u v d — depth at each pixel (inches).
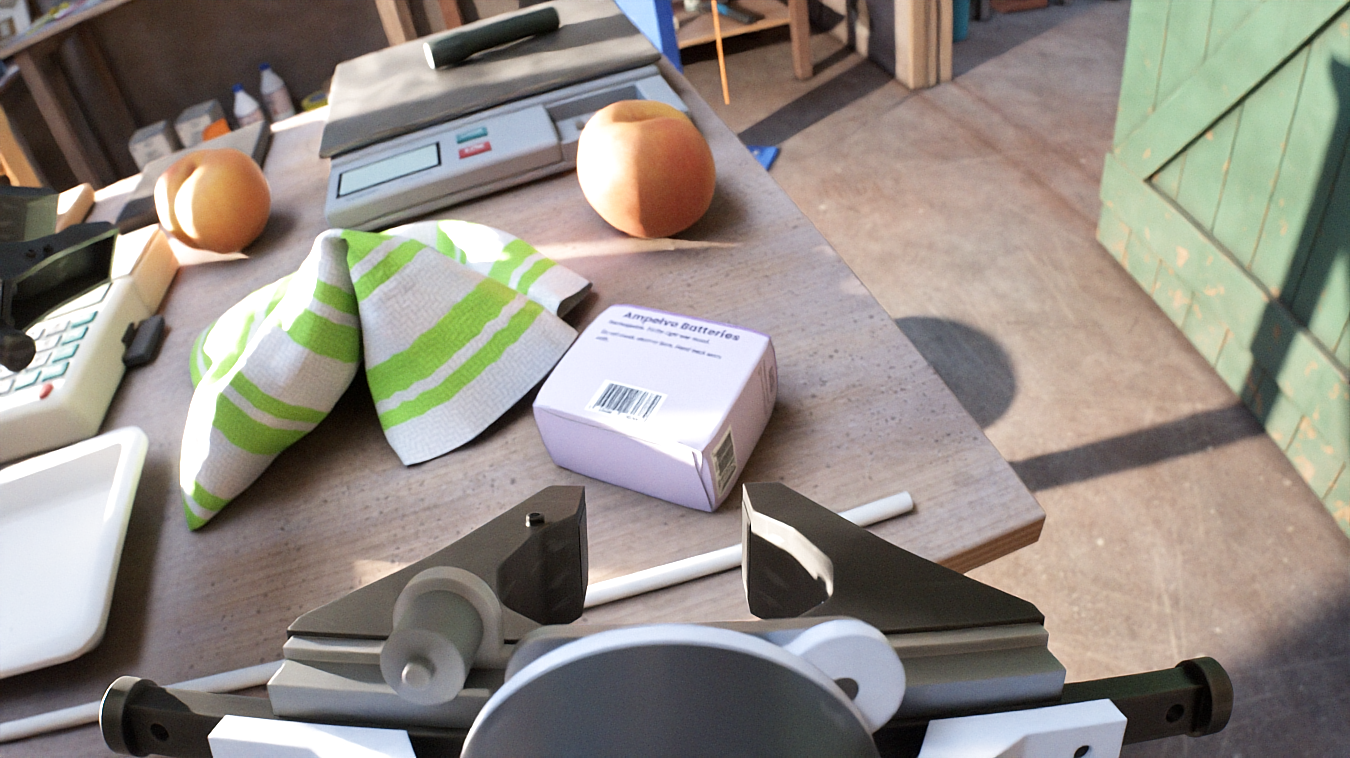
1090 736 4.05
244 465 14.42
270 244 22.78
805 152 90.43
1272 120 44.01
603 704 3.07
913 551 12.08
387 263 14.08
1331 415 42.83
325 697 4.25
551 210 21.36
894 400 14.48
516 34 26.85
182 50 98.05
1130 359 59.41
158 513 15.02
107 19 91.63
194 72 100.45
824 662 3.77
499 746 3.10
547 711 3.16
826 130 93.73
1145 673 4.53
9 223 11.44
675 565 12.23
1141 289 65.19
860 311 16.45
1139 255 63.72
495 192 22.65
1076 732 4.05
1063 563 47.62
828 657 3.77
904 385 14.72
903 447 13.64
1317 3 36.42
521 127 22.92
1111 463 52.57
